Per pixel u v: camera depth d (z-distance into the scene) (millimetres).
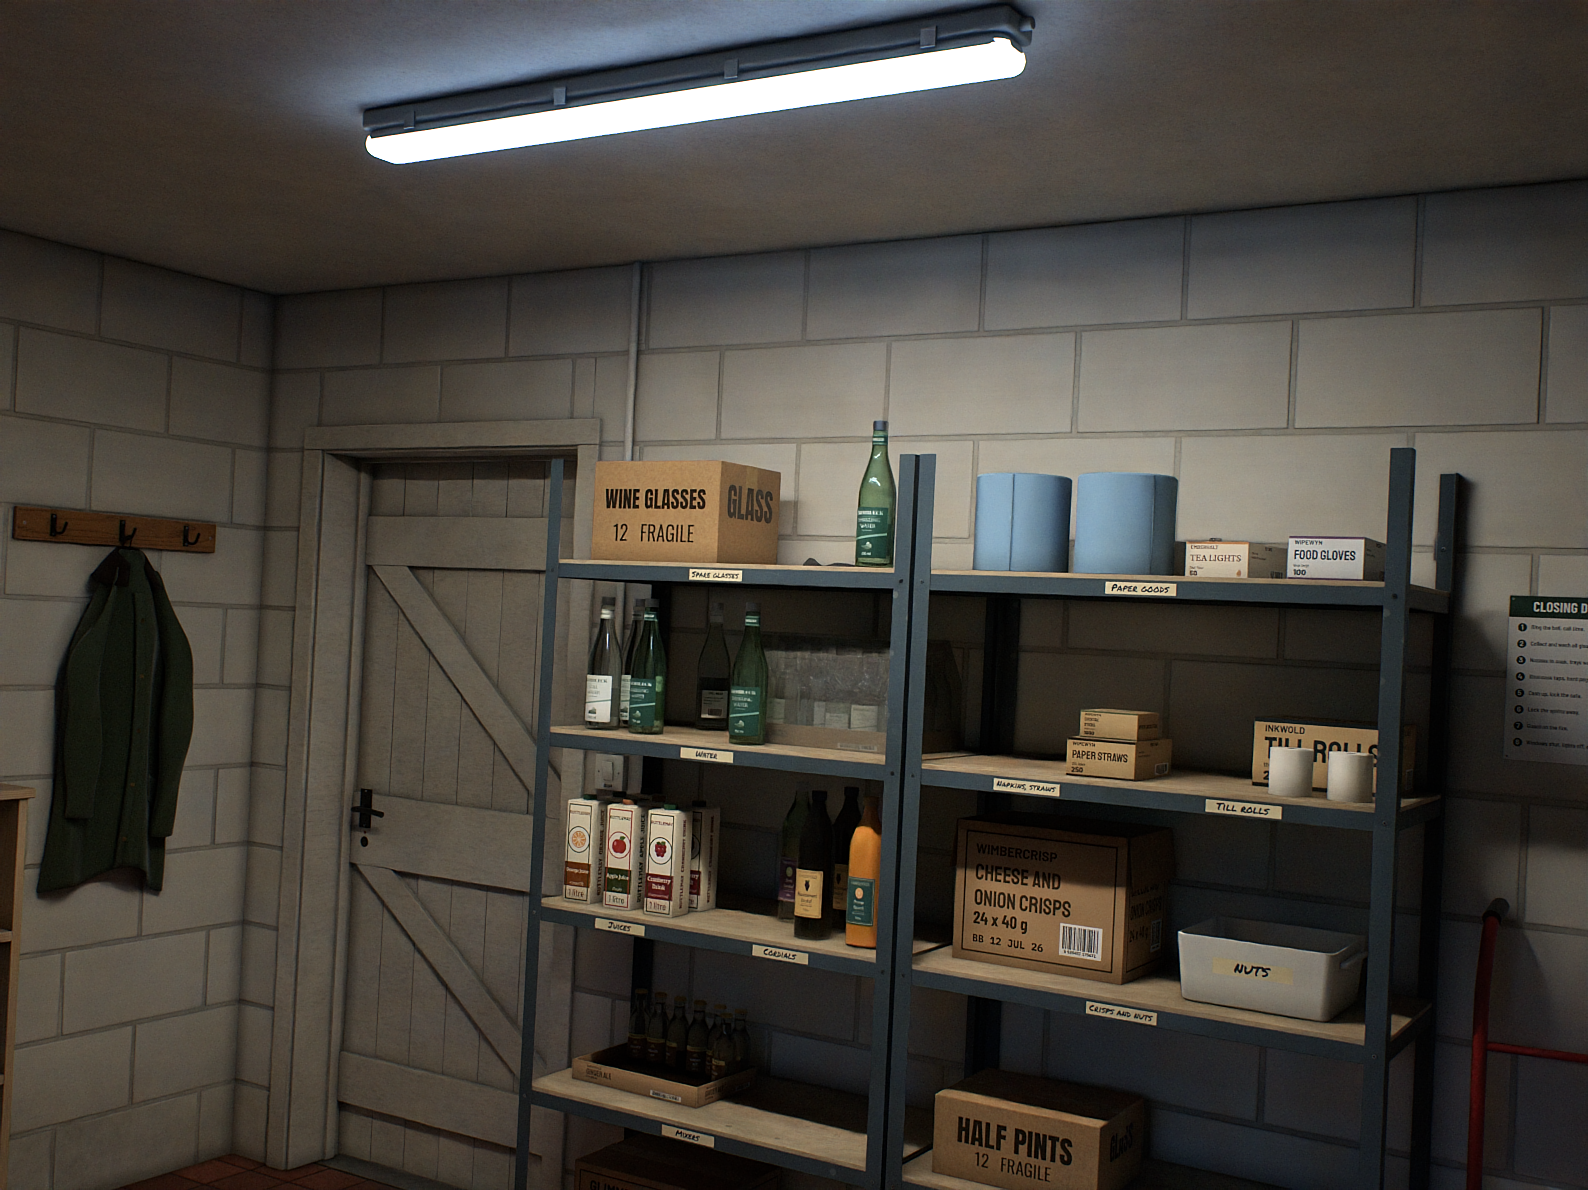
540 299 4266
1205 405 3344
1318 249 3238
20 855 3777
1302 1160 3189
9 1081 3773
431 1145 4592
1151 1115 3348
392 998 4690
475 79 2740
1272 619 3258
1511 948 3010
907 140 2964
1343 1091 3155
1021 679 3531
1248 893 3266
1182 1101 3316
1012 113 2781
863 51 2414
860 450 3757
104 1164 4398
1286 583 2822
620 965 4054
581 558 4145
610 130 2716
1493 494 3055
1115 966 3071
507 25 2479
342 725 4743
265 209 3732
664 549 3576
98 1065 4372
